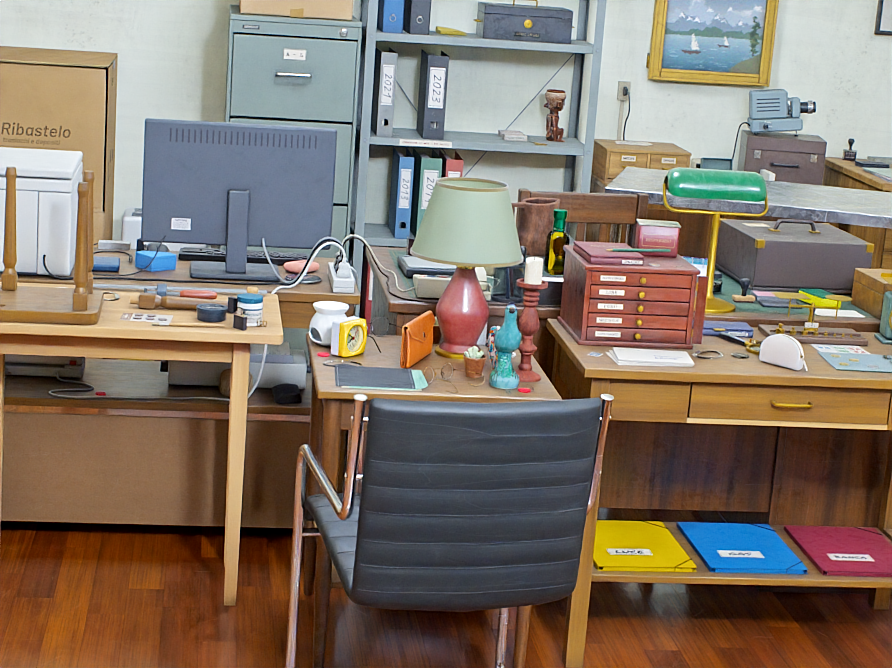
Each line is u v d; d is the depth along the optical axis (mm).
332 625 4401
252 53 6413
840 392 4178
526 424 3362
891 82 7376
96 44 6953
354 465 3364
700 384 4131
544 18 6819
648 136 7305
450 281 4311
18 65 6343
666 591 4792
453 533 3409
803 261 4964
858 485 4806
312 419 4471
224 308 4334
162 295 4520
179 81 7025
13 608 4363
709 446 4740
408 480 3351
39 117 6395
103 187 7050
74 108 6402
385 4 6726
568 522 3478
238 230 4808
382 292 4679
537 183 7295
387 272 4868
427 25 6764
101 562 4704
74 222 4776
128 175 7087
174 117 7055
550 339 4605
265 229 4837
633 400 4123
